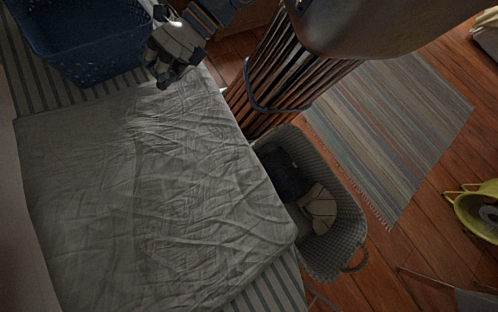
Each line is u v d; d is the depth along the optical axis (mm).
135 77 425
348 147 1499
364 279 1134
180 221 329
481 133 1948
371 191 1383
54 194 302
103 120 369
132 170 345
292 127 716
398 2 289
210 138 403
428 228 1367
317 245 671
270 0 1567
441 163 1655
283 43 546
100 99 384
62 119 353
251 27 1737
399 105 1839
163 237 314
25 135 326
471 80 2330
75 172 324
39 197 298
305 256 652
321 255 623
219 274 310
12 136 574
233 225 345
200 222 335
